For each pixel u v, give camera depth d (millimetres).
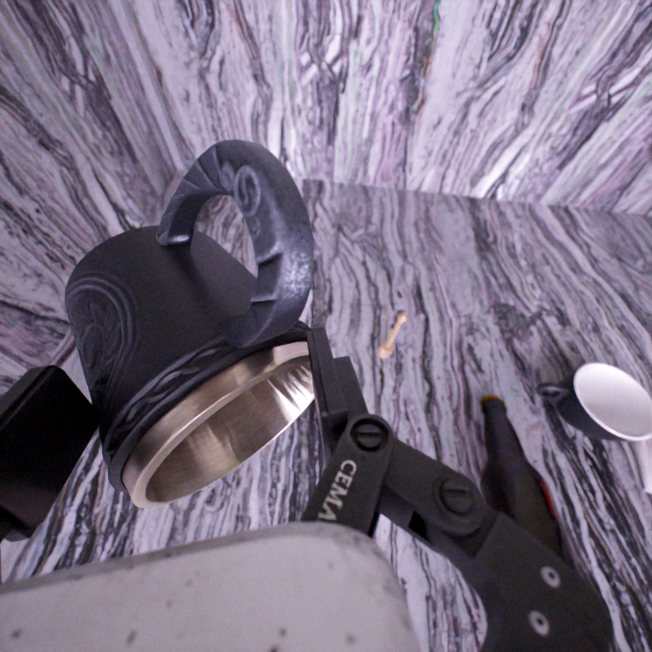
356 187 663
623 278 553
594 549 321
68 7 375
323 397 77
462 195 670
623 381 373
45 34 351
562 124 530
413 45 457
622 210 665
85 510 313
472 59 465
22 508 76
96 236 457
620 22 416
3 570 284
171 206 110
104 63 438
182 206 108
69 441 94
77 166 412
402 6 422
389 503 67
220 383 89
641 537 329
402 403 397
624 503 347
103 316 107
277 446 359
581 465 367
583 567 312
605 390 391
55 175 382
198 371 88
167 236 123
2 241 329
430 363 432
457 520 57
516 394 414
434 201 651
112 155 472
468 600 292
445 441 373
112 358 99
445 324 472
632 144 548
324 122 564
